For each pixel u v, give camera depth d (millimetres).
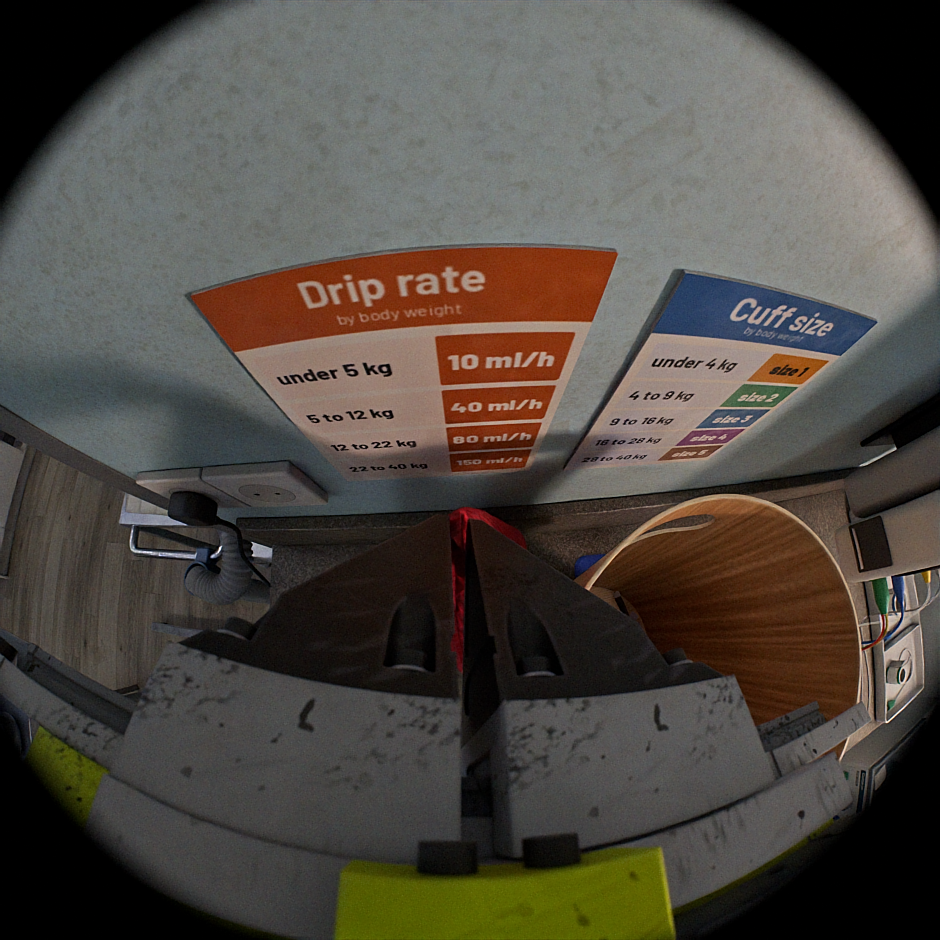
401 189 78
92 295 81
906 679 305
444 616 58
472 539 90
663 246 95
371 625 52
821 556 167
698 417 207
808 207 67
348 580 63
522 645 57
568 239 96
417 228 91
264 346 126
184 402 157
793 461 328
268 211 77
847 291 95
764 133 51
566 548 466
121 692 965
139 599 1240
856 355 135
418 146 67
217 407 166
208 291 95
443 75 50
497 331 132
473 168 74
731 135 55
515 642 57
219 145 55
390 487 308
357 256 96
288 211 79
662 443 246
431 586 66
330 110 55
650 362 152
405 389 166
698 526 229
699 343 138
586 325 130
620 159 69
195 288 95
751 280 102
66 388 122
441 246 96
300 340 127
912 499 180
